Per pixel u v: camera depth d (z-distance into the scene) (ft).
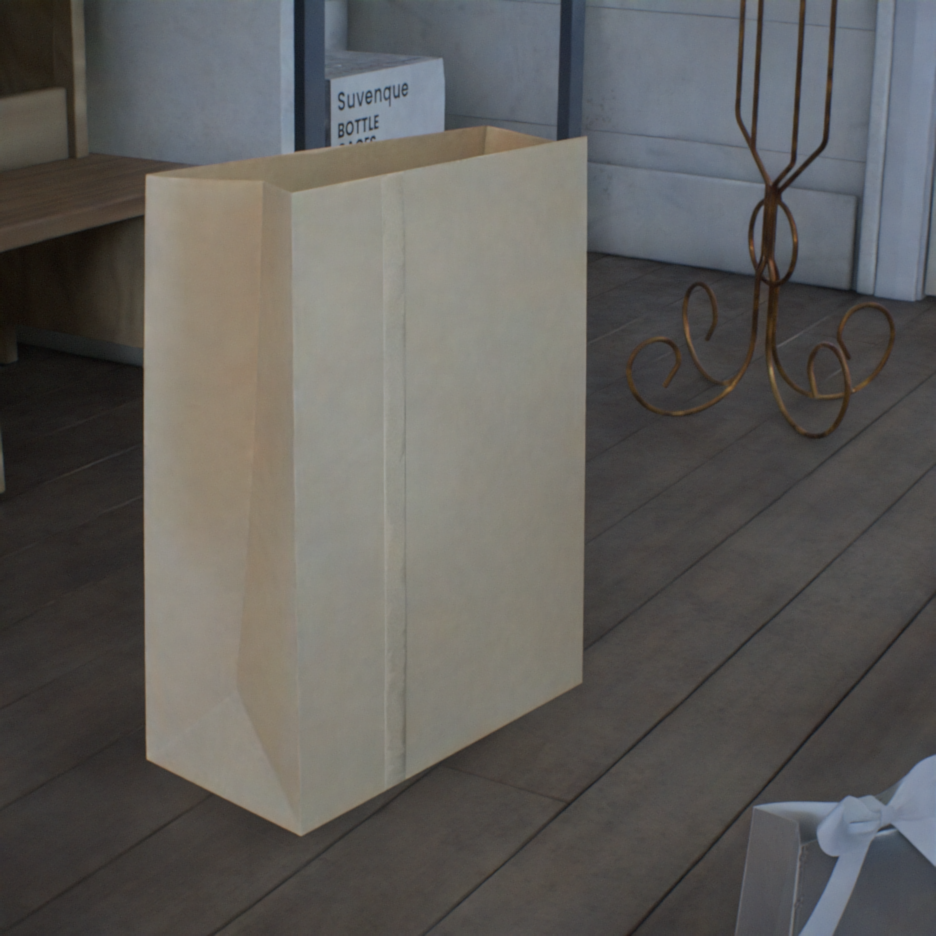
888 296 7.163
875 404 5.798
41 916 2.966
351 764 3.310
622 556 4.540
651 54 7.452
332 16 8.085
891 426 5.583
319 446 3.062
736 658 3.984
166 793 3.378
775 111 7.240
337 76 6.072
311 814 3.252
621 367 6.147
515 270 3.386
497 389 3.414
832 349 5.259
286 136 5.495
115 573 4.381
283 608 3.144
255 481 3.208
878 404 5.799
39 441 5.314
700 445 5.379
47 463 5.130
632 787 3.433
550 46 7.686
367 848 3.209
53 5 5.477
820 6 7.010
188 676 3.347
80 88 5.546
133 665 3.898
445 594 3.417
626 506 4.881
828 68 5.133
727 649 4.026
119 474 5.052
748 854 2.763
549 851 3.209
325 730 3.234
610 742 3.604
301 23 5.519
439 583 3.395
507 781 3.449
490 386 3.395
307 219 2.925
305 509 3.068
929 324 6.787
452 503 3.376
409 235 3.128
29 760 3.481
